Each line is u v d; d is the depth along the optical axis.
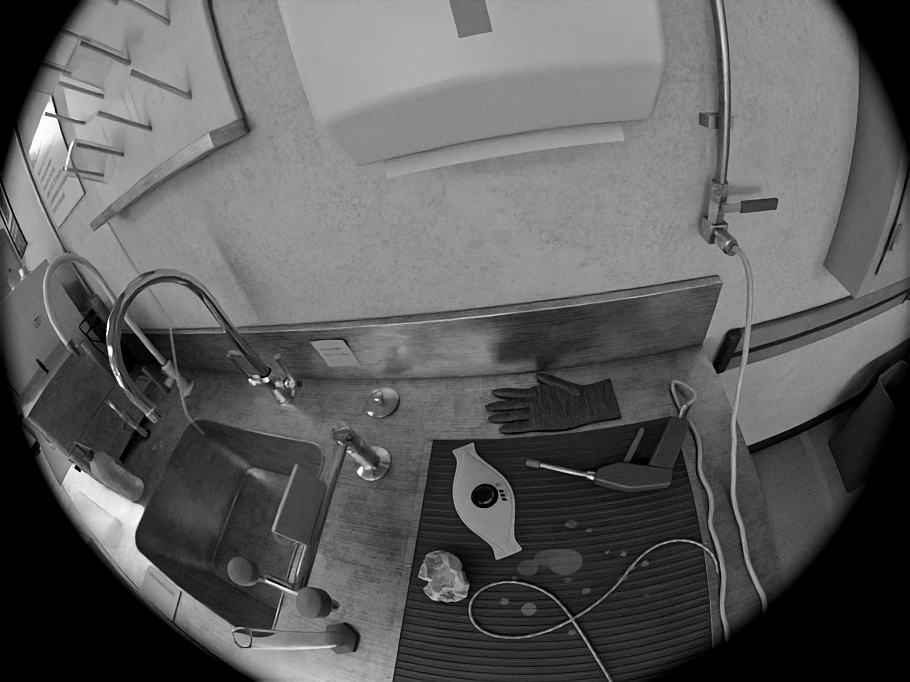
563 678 0.144
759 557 0.177
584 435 0.427
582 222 0.409
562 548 0.297
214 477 0.590
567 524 0.323
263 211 0.445
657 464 0.335
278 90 0.338
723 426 0.356
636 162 0.353
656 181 0.362
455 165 0.384
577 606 0.225
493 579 0.282
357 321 0.546
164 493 0.433
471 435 0.480
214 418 0.589
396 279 0.494
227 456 0.653
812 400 0.659
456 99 0.229
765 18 0.203
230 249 0.496
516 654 0.187
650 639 0.155
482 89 0.220
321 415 0.566
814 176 0.300
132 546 0.275
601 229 0.411
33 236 0.603
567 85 0.214
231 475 0.644
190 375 0.735
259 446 0.596
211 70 0.302
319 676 0.159
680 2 0.230
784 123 0.274
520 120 0.252
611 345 0.504
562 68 0.200
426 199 0.413
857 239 0.276
